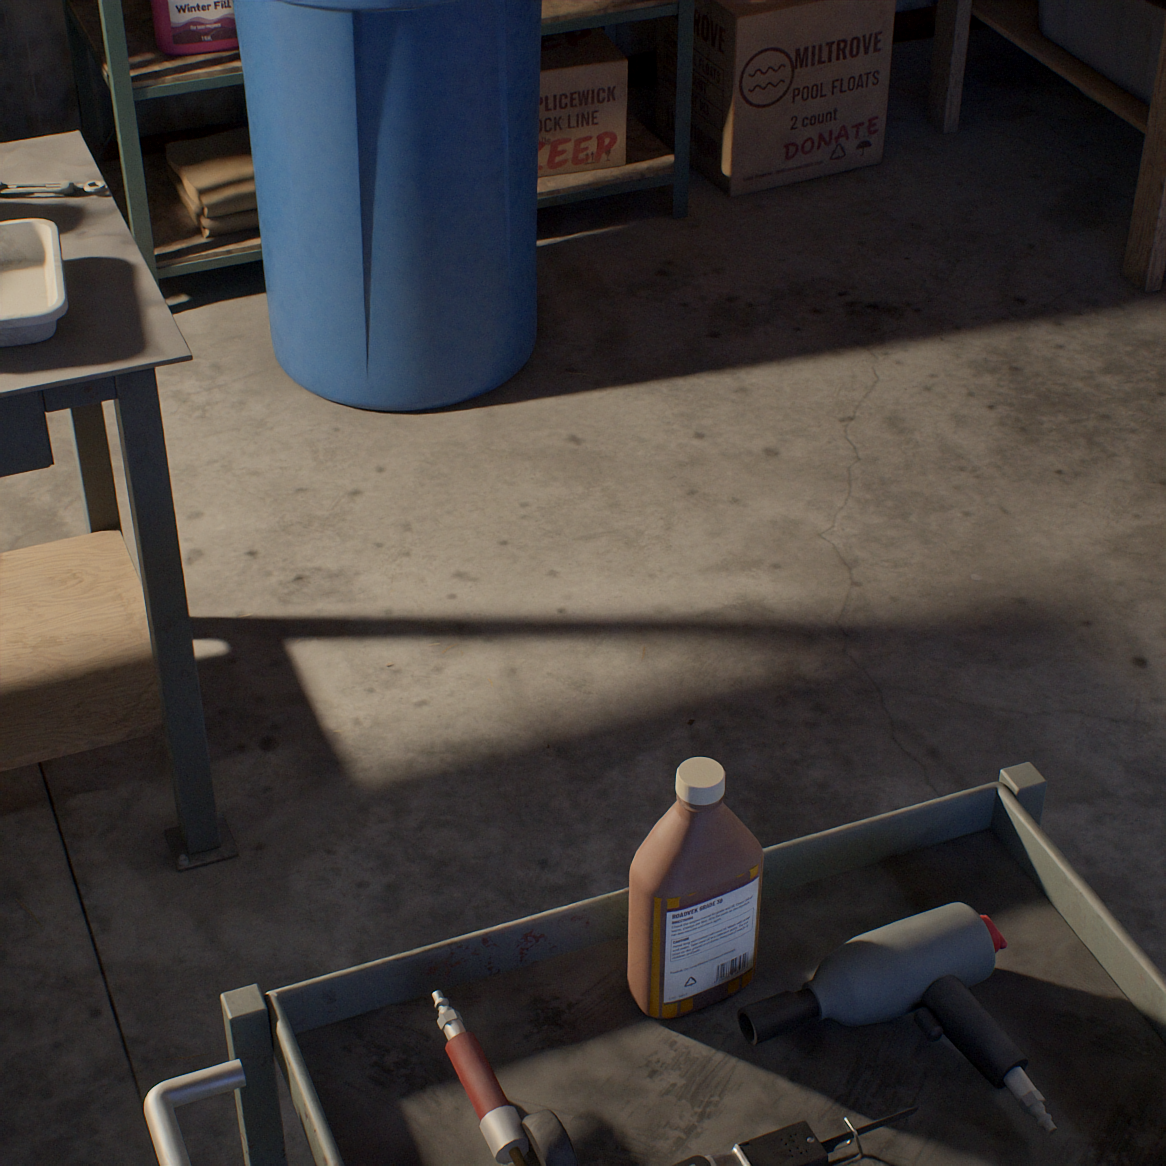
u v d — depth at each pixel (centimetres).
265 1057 172.4
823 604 353.4
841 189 475.8
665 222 463.5
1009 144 493.9
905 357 417.1
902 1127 166.0
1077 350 418.9
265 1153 179.1
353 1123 166.6
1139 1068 170.6
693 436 394.7
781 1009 169.2
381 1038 173.5
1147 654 342.3
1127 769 320.2
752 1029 170.8
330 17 351.8
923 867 189.0
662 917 167.3
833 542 367.5
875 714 330.8
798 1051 172.2
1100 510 374.8
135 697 301.0
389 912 297.2
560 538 368.9
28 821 312.4
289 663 341.7
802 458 388.6
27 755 291.3
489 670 340.0
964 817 191.0
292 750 324.7
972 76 524.9
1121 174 481.0
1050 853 184.0
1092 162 486.0
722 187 474.0
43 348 256.3
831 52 462.5
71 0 435.4
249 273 446.1
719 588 357.1
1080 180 478.7
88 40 421.7
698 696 334.5
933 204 469.7
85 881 302.4
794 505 376.6
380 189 371.8
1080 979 178.2
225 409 403.2
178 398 406.5
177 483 383.2
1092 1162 163.2
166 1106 164.3
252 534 370.4
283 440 394.4
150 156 463.8
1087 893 179.9
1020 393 406.2
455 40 359.3
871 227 461.1
